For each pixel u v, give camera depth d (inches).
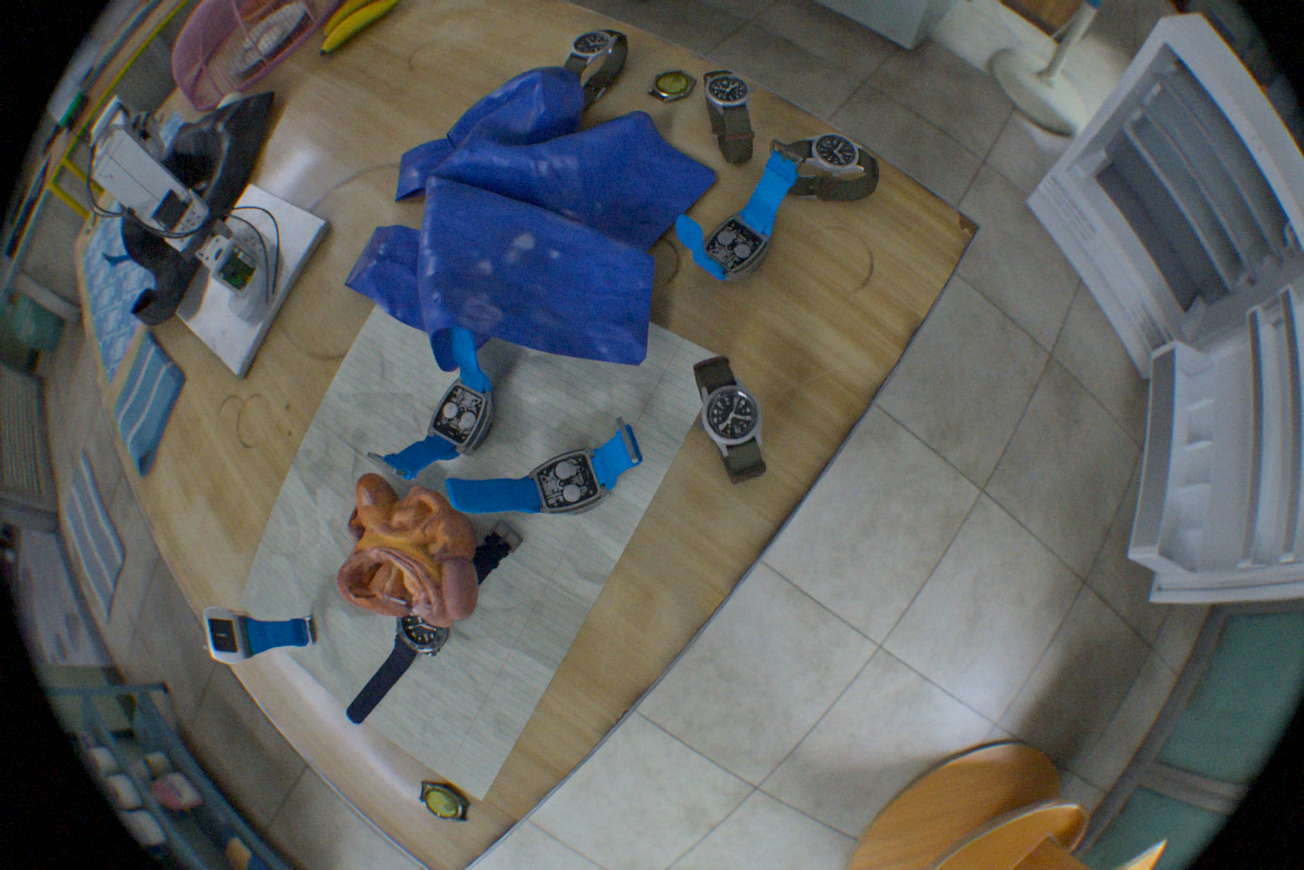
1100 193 42.87
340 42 22.28
